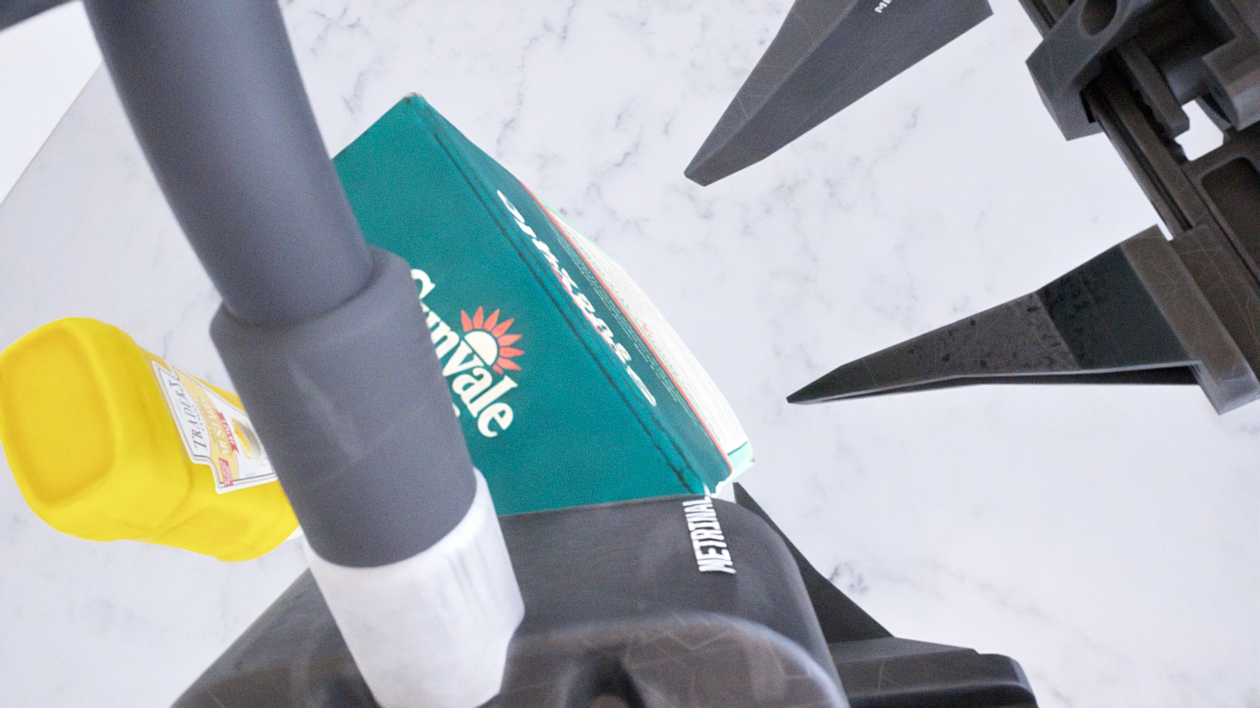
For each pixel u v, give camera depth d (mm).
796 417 390
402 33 491
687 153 441
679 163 440
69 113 505
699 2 470
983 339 170
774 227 421
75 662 400
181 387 323
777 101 206
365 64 487
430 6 494
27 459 273
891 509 372
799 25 198
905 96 434
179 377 329
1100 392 376
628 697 58
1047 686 343
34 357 285
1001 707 132
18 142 487
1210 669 337
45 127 498
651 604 58
